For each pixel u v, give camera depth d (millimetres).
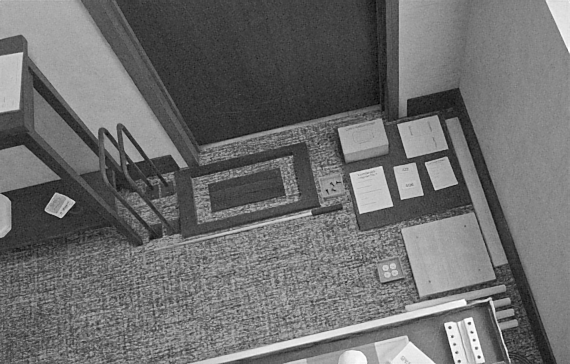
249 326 2065
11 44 1549
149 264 2176
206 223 2195
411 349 1067
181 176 2274
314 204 2192
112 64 1750
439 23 1895
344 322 2047
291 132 2337
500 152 1912
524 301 2000
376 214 2171
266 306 2087
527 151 1664
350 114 2363
